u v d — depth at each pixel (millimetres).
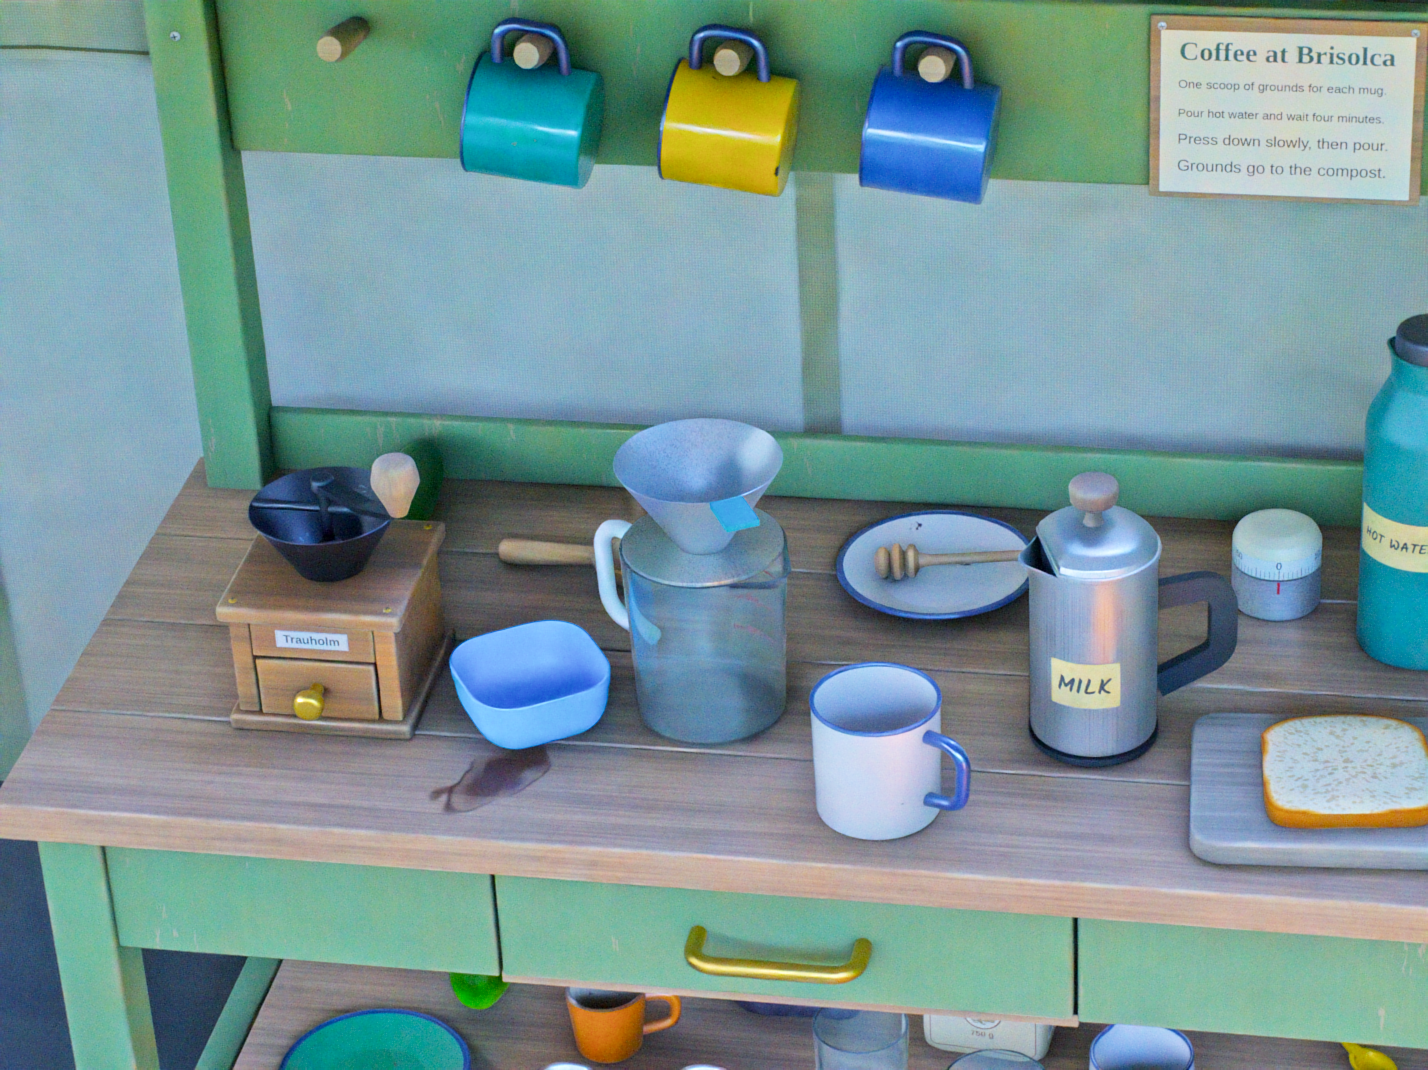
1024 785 2506
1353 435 2795
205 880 2576
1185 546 2754
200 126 2737
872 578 2726
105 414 2982
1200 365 2787
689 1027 2902
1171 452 2770
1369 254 2715
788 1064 2859
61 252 2919
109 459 3002
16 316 2949
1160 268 2754
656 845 2469
